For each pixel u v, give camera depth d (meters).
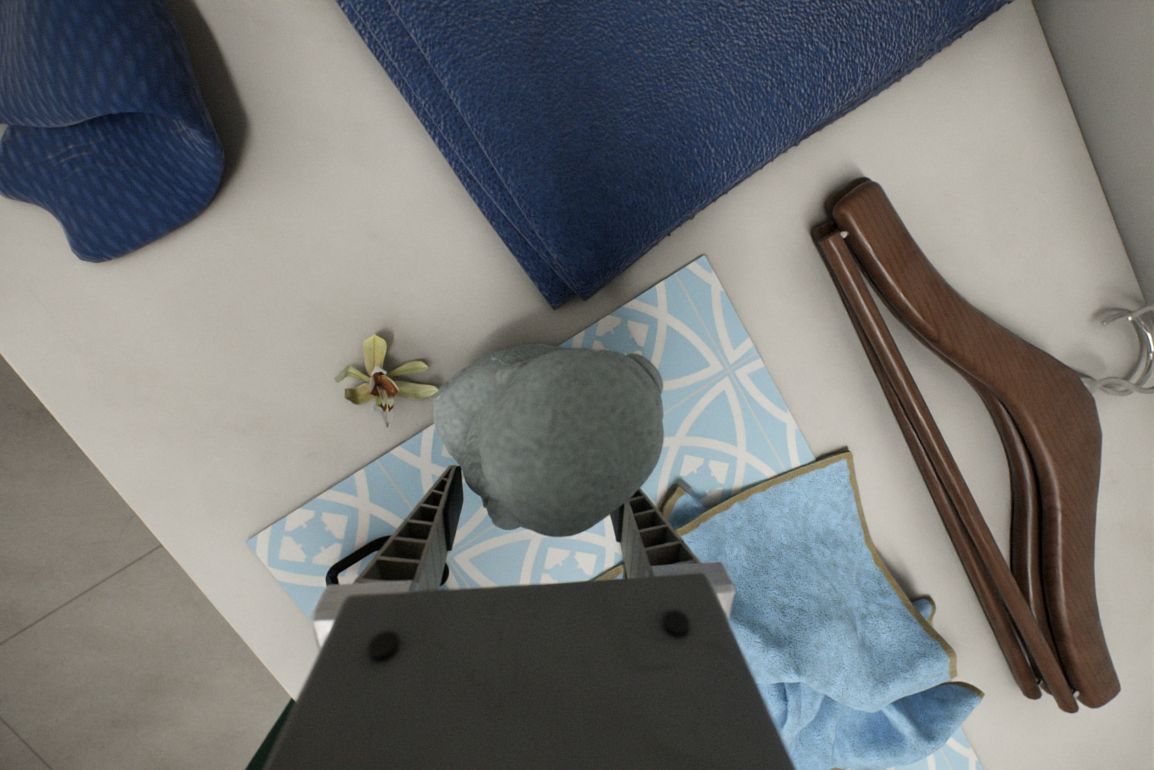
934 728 0.267
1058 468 0.275
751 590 0.250
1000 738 0.319
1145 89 0.259
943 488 0.280
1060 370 0.269
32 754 1.020
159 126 0.199
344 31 0.216
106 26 0.170
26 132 0.193
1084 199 0.294
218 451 0.222
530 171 0.213
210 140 0.191
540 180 0.214
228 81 0.210
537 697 0.087
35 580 0.994
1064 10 0.269
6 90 0.179
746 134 0.234
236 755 1.093
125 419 0.214
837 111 0.247
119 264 0.209
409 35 0.206
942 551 0.298
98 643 1.024
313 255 0.222
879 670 0.251
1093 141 0.290
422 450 0.236
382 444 0.234
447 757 0.077
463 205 0.232
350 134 0.220
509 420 0.130
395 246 0.228
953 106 0.273
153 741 1.060
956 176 0.277
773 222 0.260
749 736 0.082
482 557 0.245
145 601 1.033
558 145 0.215
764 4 0.229
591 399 0.130
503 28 0.208
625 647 0.097
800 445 0.272
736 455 0.265
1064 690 0.291
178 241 0.212
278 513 0.229
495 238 0.235
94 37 0.169
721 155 0.233
